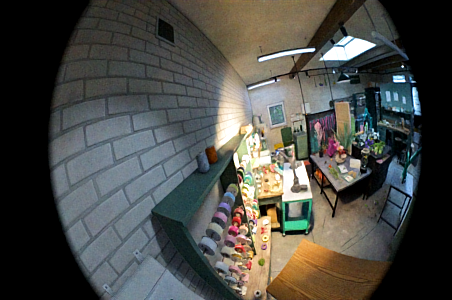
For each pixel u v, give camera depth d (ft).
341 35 3.165
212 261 1.822
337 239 3.024
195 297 0.715
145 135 1.258
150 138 1.342
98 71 0.431
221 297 1.627
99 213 0.376
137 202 0.943
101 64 0.449
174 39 1.863
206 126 3.051
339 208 4.547
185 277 1.132
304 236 4.521
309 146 8.603
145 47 1.176
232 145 3.267
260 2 2.387
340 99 10.740
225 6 2.429
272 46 5.746
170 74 1.850
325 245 3.256
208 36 3.793
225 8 2.521
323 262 1.253
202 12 2.420
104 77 0.553
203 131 2.857
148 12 1.004
